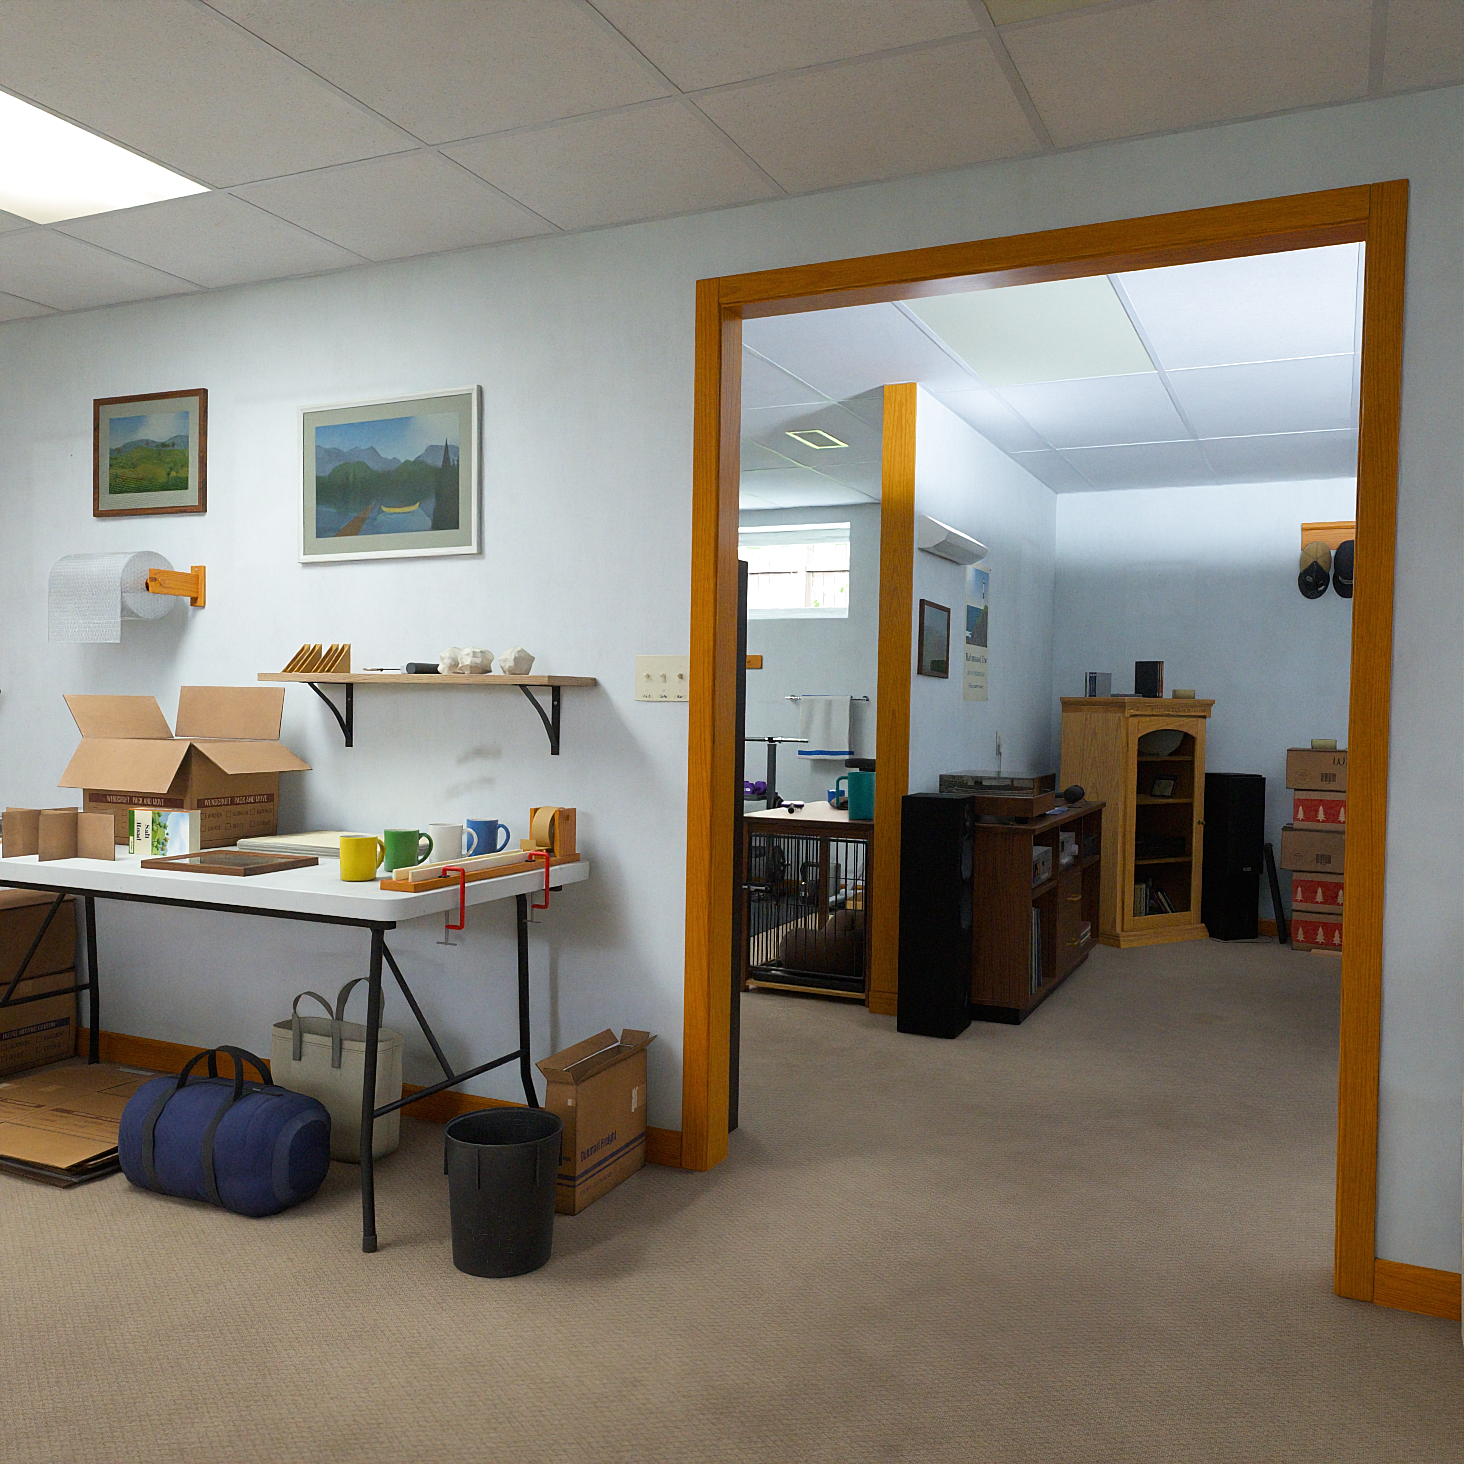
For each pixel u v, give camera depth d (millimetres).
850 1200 2946
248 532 3712
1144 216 2635
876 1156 3236
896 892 4692
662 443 3132
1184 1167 3204
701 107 2540
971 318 3877
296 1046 3194
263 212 3132
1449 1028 2437
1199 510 6690
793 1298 2457
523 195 2997
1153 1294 2506
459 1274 2536
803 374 4563
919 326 3959
